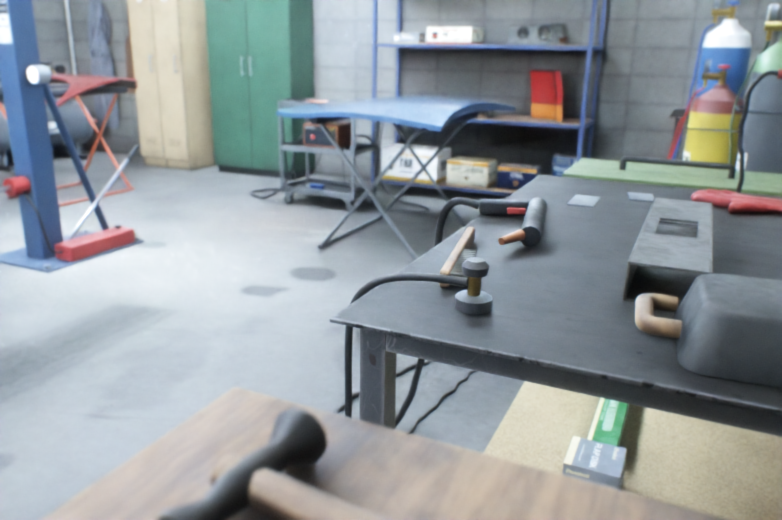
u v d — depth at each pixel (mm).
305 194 5503
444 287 1006
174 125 6402
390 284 1017
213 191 5559
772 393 706
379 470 432
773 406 680
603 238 1294
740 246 1255
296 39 5808
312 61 6090
